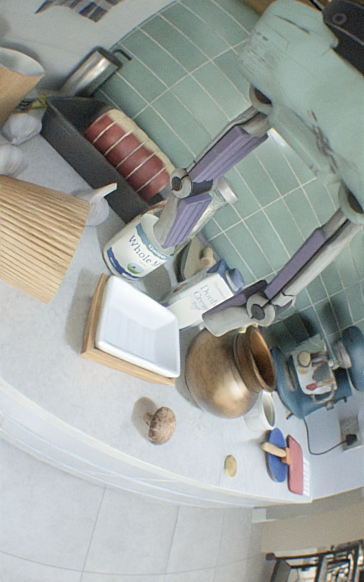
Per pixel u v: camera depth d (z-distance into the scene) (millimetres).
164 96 465
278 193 577
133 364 249
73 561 571
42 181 290
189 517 1201
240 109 459
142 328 304
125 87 455
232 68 391
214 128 503
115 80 442
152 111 494
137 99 475
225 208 634
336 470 634
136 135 390
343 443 690
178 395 336
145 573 737
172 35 348
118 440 227
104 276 267
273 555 1422
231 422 413
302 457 641
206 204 99
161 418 246
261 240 673
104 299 243
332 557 1713
